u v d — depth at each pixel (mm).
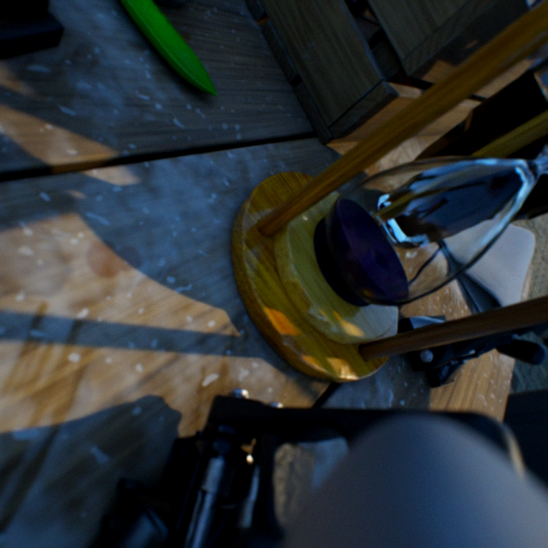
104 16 154
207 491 92
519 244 390
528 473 1430
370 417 73
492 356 296
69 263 109
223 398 103
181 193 146
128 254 122
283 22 227
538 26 79
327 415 79
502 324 124
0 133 109
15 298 97
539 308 115
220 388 126
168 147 151
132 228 127
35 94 121
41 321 99
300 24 221
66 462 91
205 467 94
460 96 93
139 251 125
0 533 79
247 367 137
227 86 193
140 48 161
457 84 92
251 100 203
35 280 101
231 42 211
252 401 99
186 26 189
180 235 139
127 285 118
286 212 141
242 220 150
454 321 137
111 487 95
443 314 265
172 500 92
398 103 227
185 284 132
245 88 204
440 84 95
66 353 100
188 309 129
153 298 122
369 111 213
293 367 152
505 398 283
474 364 268
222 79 192
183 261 135
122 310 114
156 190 139
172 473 100
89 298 109
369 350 164
